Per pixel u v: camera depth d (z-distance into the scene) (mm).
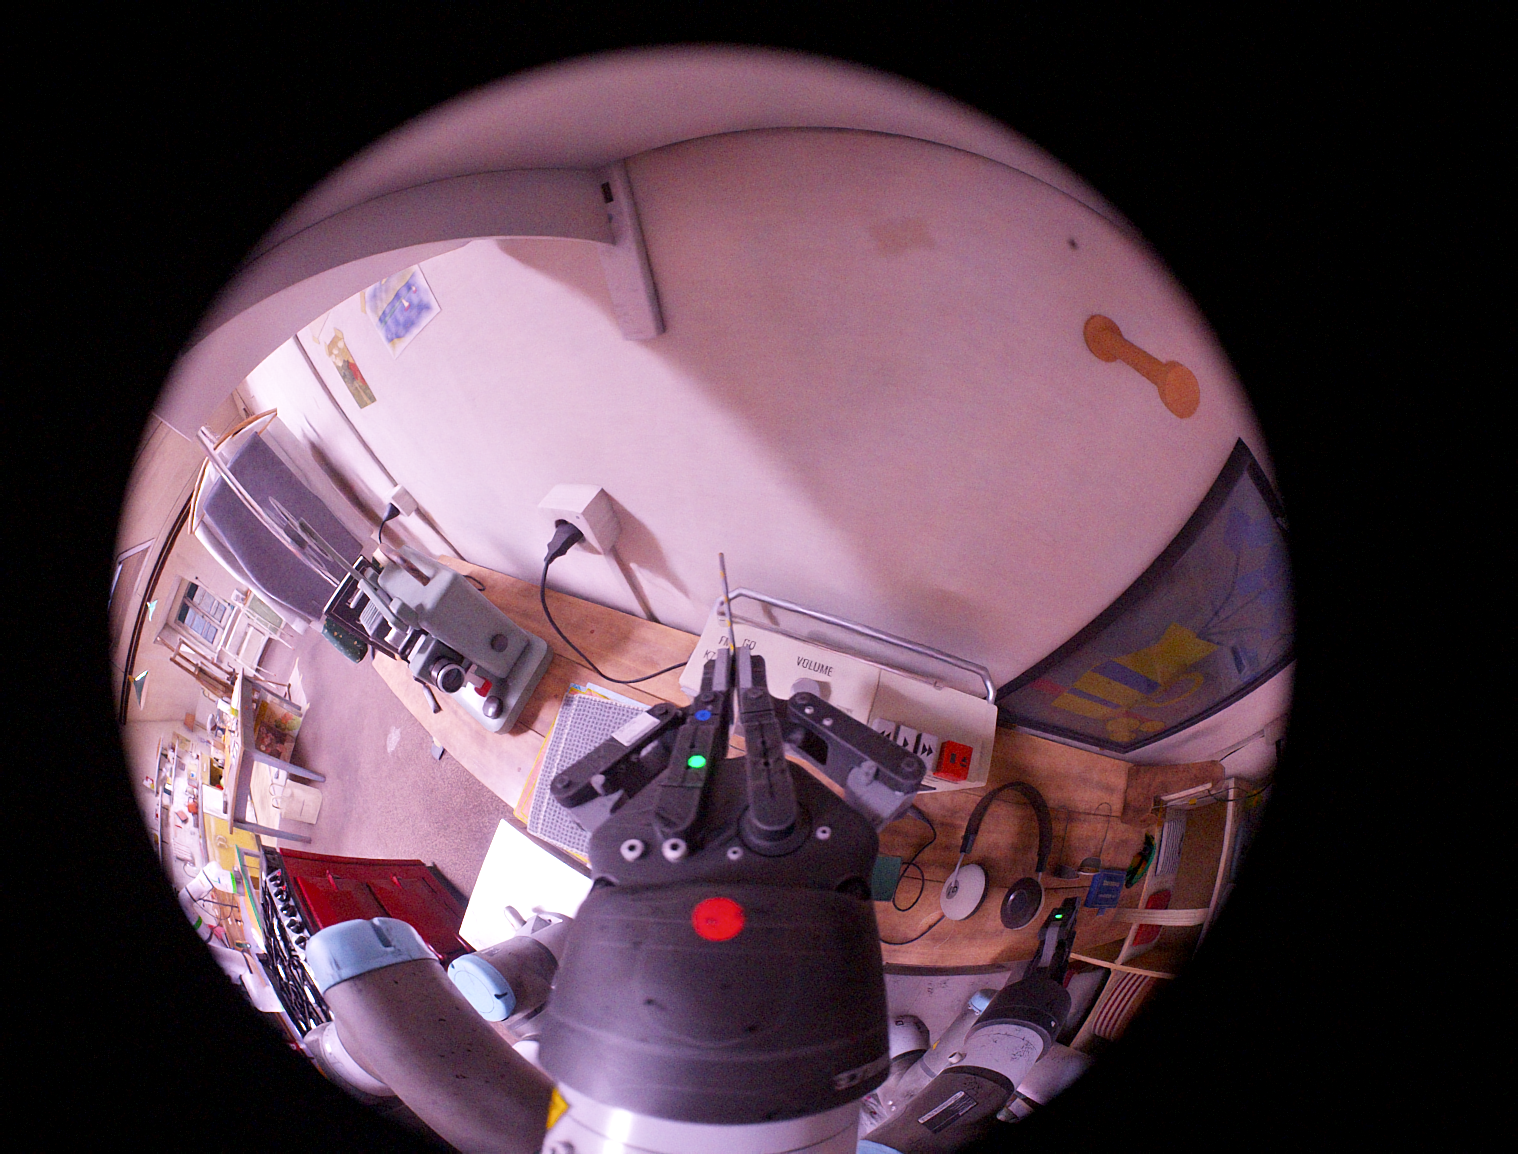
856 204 52
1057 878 212
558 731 459
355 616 464
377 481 530
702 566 372
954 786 239
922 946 237
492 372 207
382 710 1370
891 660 377
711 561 357
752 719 119
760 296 117
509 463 325
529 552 531
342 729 1343
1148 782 171
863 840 69
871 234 64
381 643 358
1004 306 61
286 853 288
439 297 129
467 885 893
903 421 149
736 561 339
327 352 163
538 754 449
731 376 169
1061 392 75
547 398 226
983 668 266
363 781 1152
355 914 345
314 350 152
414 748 1232
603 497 317
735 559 337
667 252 103
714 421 205
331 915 264
